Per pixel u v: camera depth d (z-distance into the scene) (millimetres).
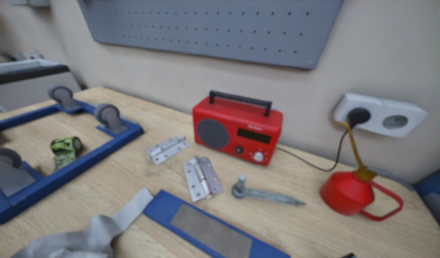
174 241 279
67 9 711
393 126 336
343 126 414
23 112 643
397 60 303
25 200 311
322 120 432
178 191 363
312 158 468
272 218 318
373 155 417
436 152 350
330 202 335
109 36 647
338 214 329
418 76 301
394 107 308
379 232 302
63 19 769
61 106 629
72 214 313
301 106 439
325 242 285
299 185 386
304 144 499
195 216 298
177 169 417
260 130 358
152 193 356
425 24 265
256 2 347
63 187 362
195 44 476
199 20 430
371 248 280
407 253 275
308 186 385
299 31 338
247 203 343
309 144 491
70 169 371
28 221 300
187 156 459
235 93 521
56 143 415
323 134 452
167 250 268
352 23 305
